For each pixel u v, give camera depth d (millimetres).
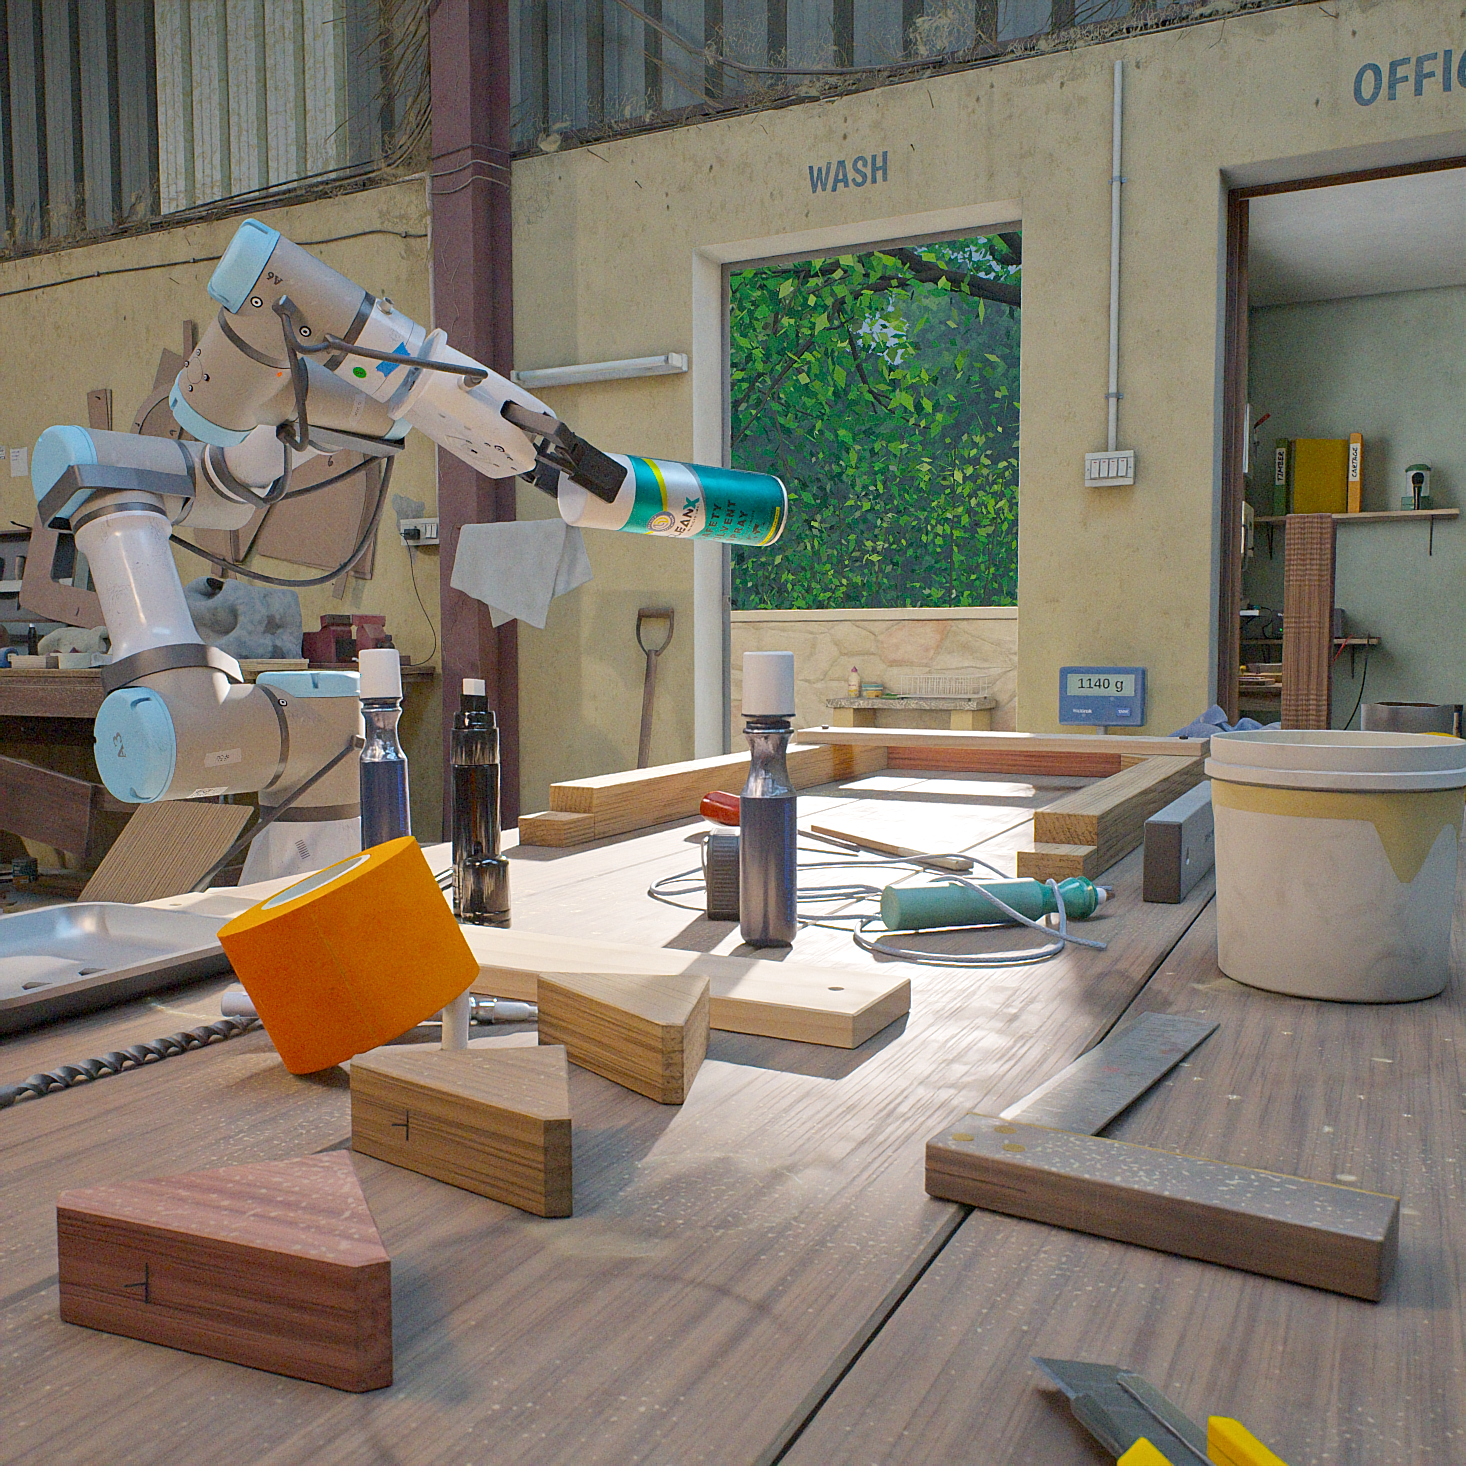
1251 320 6268
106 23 5253
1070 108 3535
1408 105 3186
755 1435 282
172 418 5061
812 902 858
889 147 3762
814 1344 318
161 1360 312
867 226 3851
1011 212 3729
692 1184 412
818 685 7373
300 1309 302
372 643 4086
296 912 488
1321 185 3450
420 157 4511
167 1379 304
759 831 724
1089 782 1582
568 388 4285
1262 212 4868
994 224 3828
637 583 4215
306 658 4196
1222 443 3587
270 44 4882
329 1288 298
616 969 622
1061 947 719
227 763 1067
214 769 1060
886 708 7204
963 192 3676
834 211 3846
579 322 4251
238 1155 437
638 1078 494
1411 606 6046
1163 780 1191
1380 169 3384
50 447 1091
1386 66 3201
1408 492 5882
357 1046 496
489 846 812
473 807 807
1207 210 3399
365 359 954
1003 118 3615
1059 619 3631
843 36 3935
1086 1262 360
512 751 4456
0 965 688
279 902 512
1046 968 683
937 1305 337
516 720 4442
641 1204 398
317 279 930
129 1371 307
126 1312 321
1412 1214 389
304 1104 485
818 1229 380
